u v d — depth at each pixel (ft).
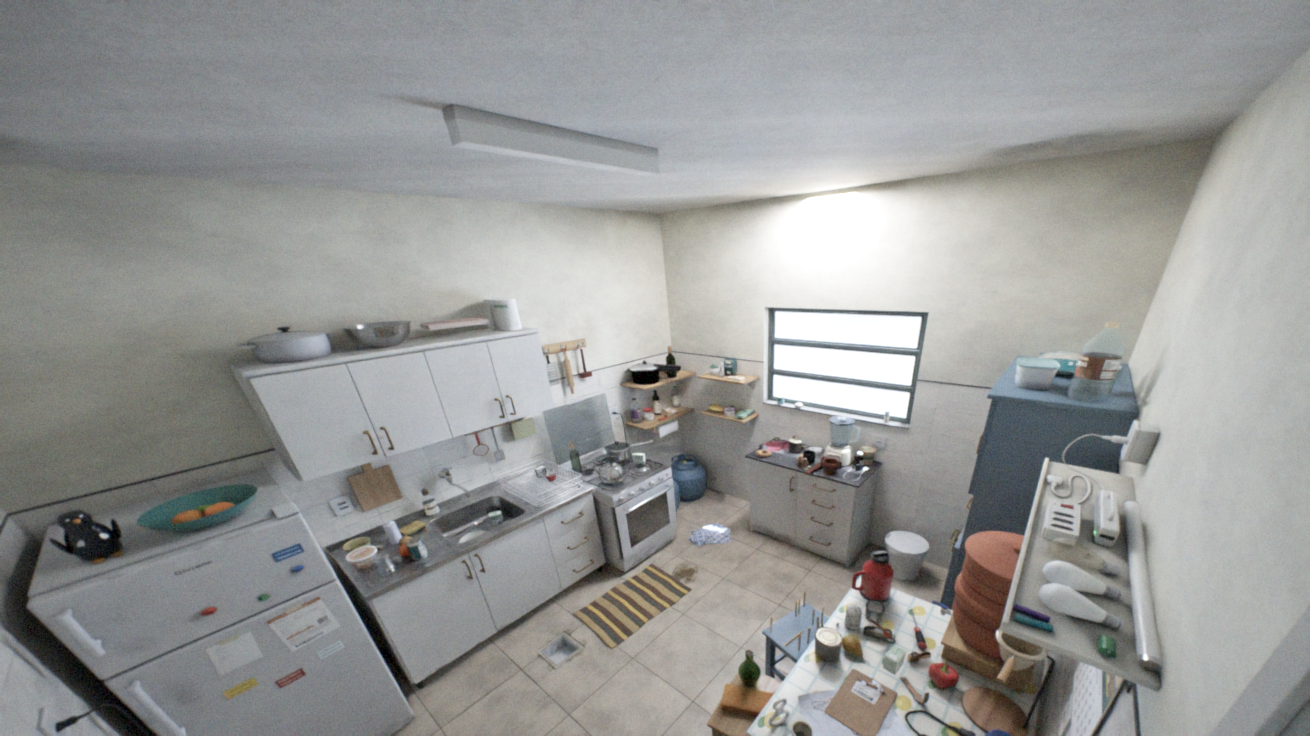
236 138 3.825
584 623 8.528
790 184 7.390
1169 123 4.612
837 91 3.328
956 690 4.770
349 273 6.519
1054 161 6.203
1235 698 1.518
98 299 4.914
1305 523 1.444
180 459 5.681
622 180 6.430
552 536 8.474
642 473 9.754
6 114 3.099
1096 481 3.933
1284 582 1.455
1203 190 5.008
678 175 6.239
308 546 5.160
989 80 3.239
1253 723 1.318
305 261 6.125
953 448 8.543
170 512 4.907
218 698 4.870
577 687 7.233
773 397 10.937
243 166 4.759
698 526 11.511
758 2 2.137
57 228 4.616
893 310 8.263
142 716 4.449
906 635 5.484
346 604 5.615
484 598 7.666
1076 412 4.942
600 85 3.034
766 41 2.521
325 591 5.403
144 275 5.113
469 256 7.708
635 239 10.353
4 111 3.046
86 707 4.153
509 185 6.445
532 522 8.042
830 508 9.170
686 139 4.445
